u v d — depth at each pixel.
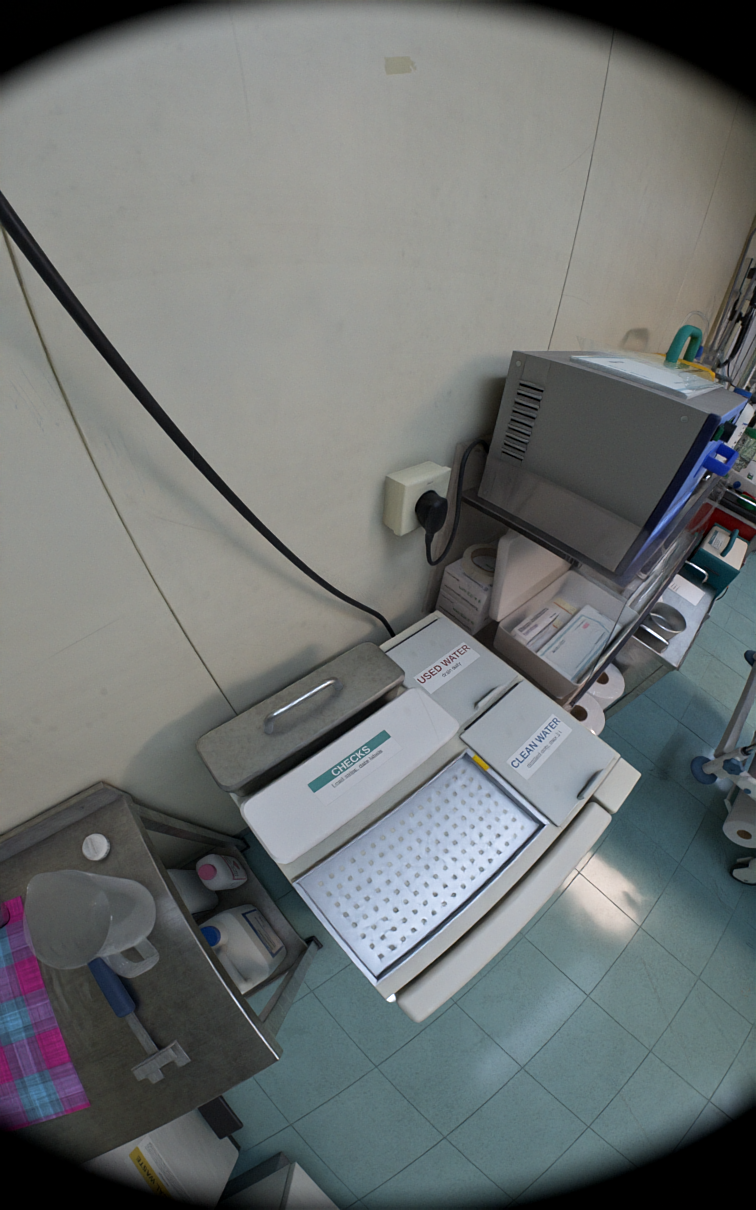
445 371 0.386
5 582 0.241
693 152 0.314
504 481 0.483
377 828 0.430
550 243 0.329
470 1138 0.474
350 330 0.288
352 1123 0.518
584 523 0.420
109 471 0.248
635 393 0.297
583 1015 0.690
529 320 0.404
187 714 0.504
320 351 0.287
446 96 0.163
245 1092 0.567
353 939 0.337
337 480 0.402
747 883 0.860
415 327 0.322
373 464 0.420
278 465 0.343
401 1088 0.588
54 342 0.171
